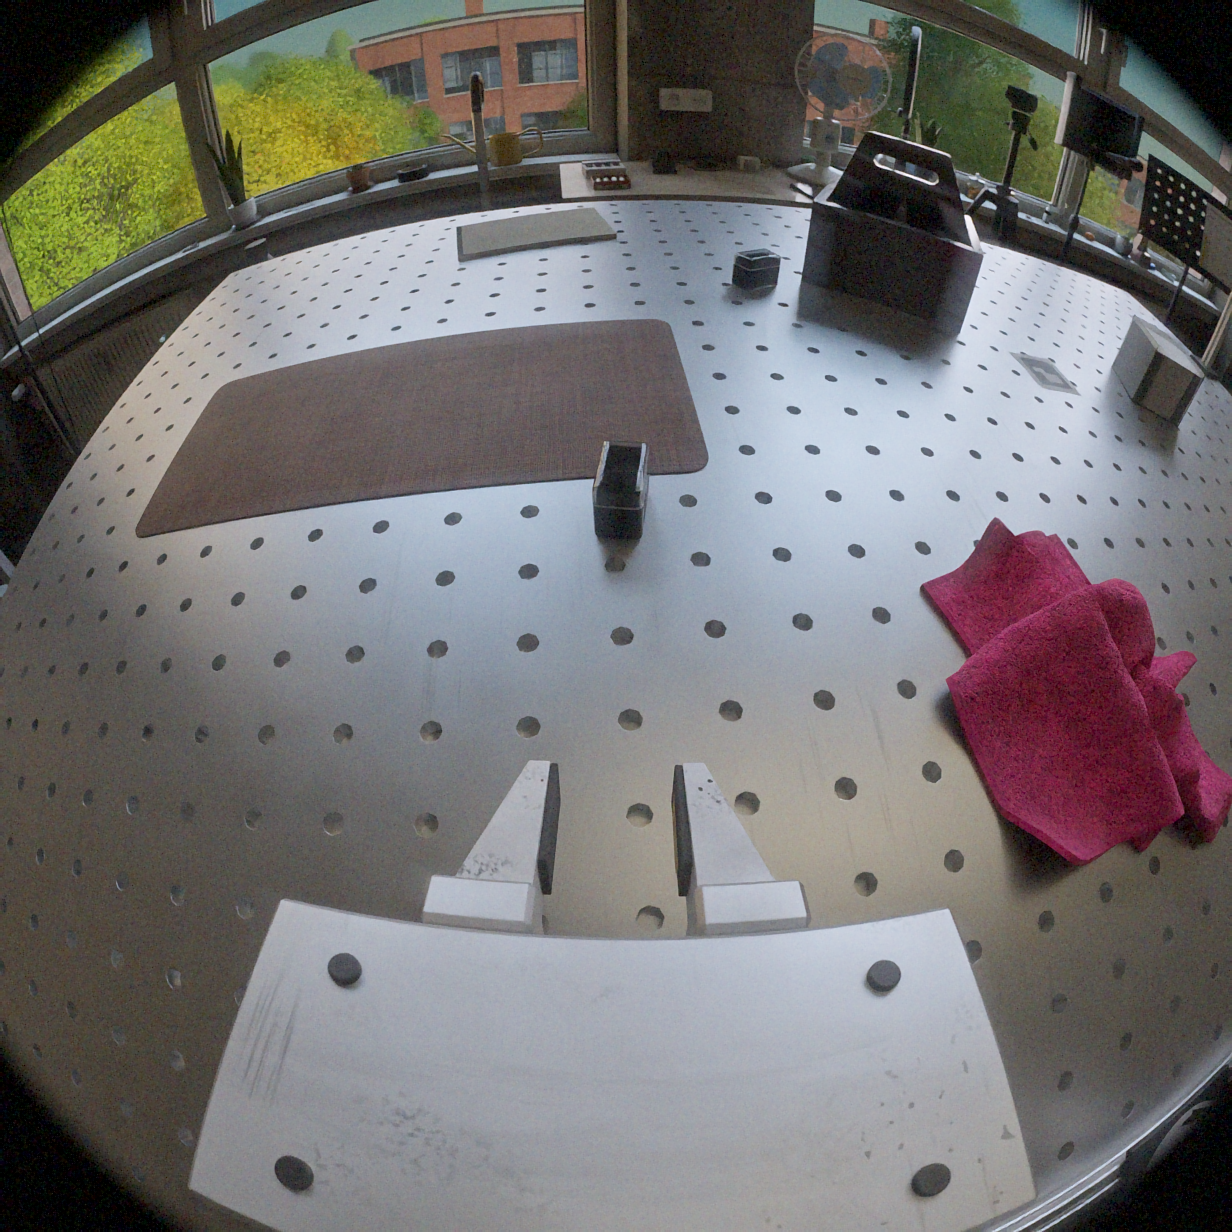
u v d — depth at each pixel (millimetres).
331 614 336
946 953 82
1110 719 244
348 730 301
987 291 658
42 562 376
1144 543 374
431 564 357
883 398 463
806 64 1019
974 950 225
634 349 496
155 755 276
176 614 337
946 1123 53
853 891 243
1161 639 319
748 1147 56
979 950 221
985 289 662
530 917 103
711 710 300
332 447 428
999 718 278
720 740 290
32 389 1433
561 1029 75
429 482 398
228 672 311
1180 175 778
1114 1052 165
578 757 286
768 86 1089
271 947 80
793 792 274
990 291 660
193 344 598
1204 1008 158
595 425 430
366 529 375
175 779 269
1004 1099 54
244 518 388
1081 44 824
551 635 327
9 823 230
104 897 219
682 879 124
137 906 221
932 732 288
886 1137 54
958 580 342
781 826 264
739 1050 71
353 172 1324
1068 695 262
